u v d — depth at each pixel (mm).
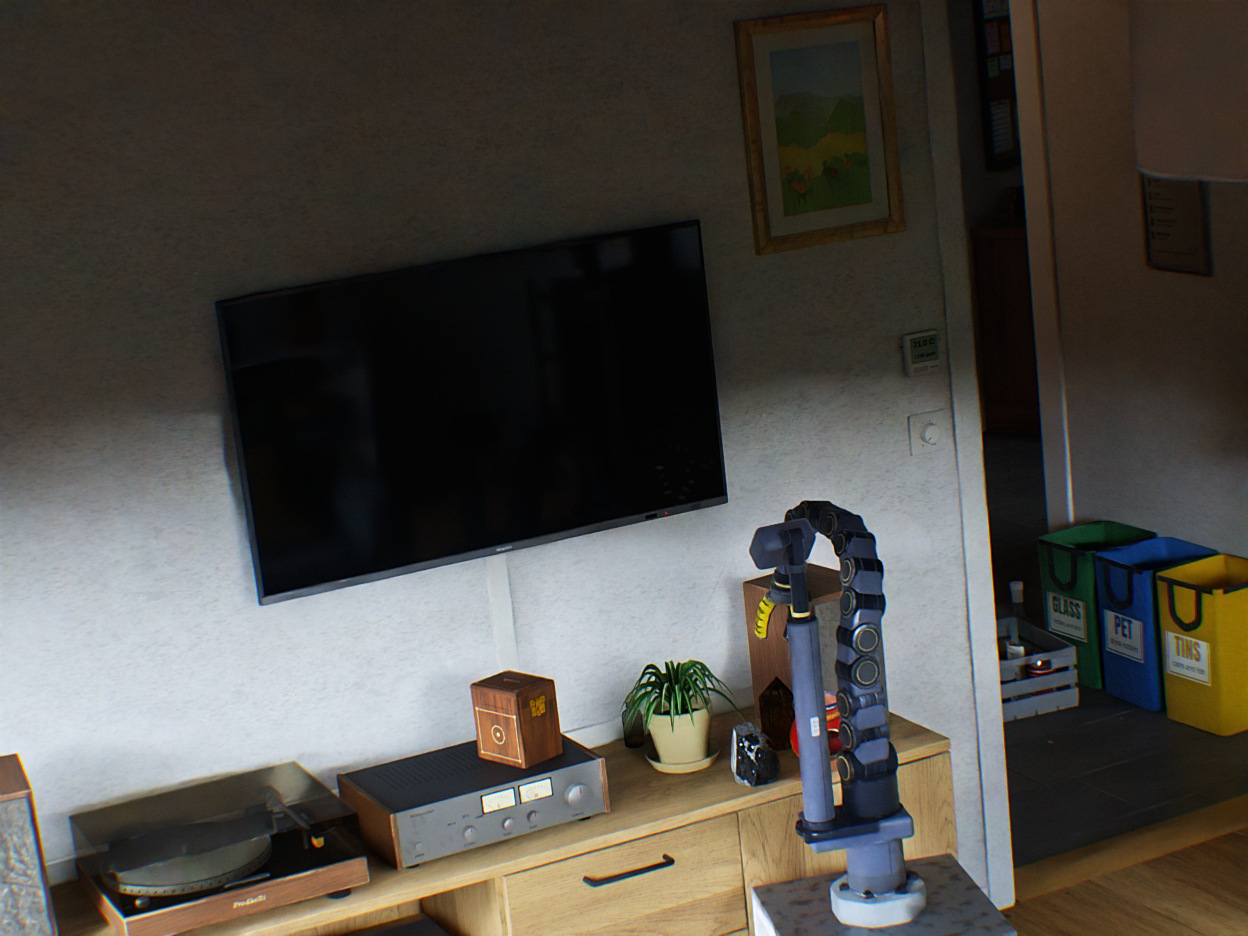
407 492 4512
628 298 4648
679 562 4860
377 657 4605
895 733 4705
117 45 4204
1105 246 6734
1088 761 6182
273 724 4534
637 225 4702
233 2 4283
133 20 4209
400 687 4636
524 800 4338
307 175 4395
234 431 4352
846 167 4873
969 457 5109
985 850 5301
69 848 4396
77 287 4242
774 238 4819
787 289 4870
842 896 4205
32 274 4203
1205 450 6507
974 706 5236
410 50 4443
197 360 4359
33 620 4301
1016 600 6696
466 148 4522
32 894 4039
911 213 4969
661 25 4656
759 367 4870
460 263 4486
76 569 4321
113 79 4211
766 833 4492
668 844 4403
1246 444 6345
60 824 4381
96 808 4407
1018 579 7869
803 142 4820
